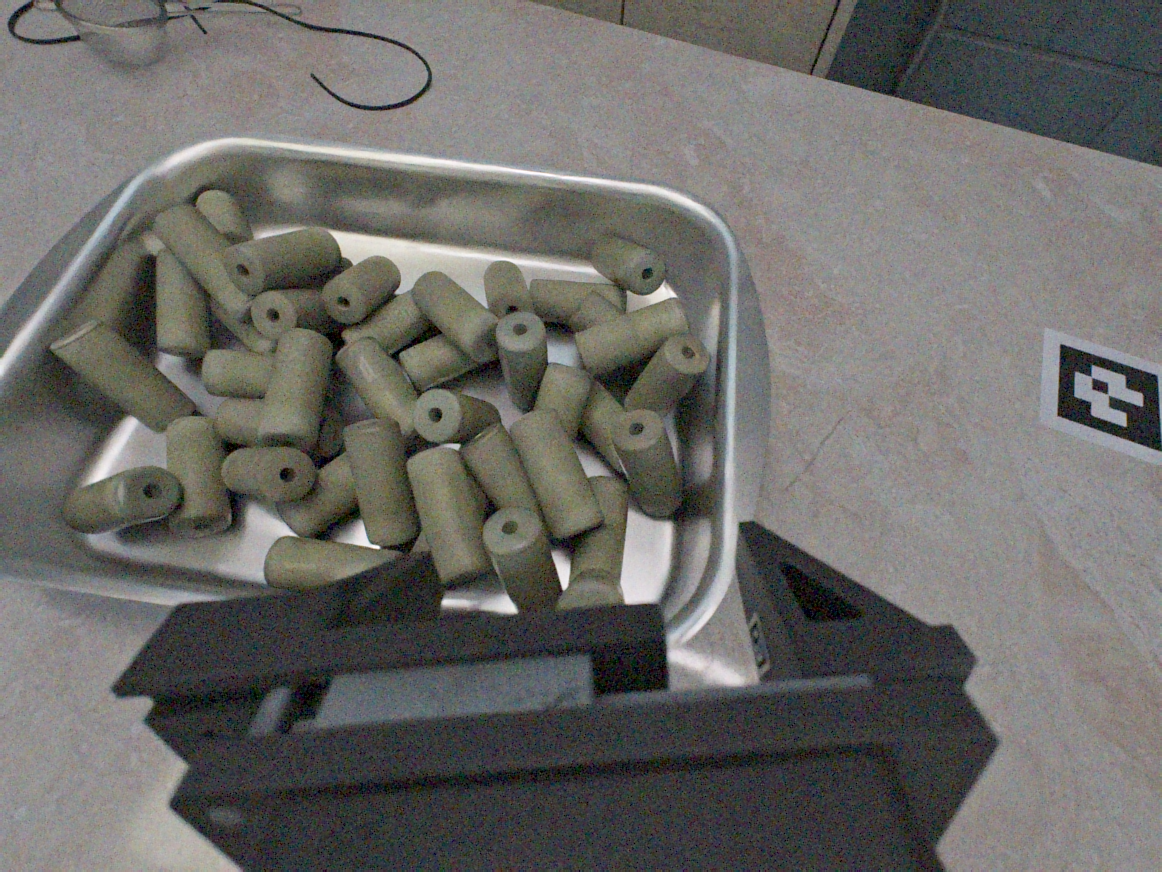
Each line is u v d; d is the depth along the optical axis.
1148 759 0.241
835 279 0.361
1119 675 0.256
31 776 0.226
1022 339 0.343
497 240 0.352
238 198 0.340
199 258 0.271
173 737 0.089
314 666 0.080
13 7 0.473
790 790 0.062
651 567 0.271
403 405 0.276
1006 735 0.244
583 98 0.439
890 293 0.357
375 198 0.337
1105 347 0.342
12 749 0.230
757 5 0.680
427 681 0.078
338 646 0.082
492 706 0.074
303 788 0.066
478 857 0.060
